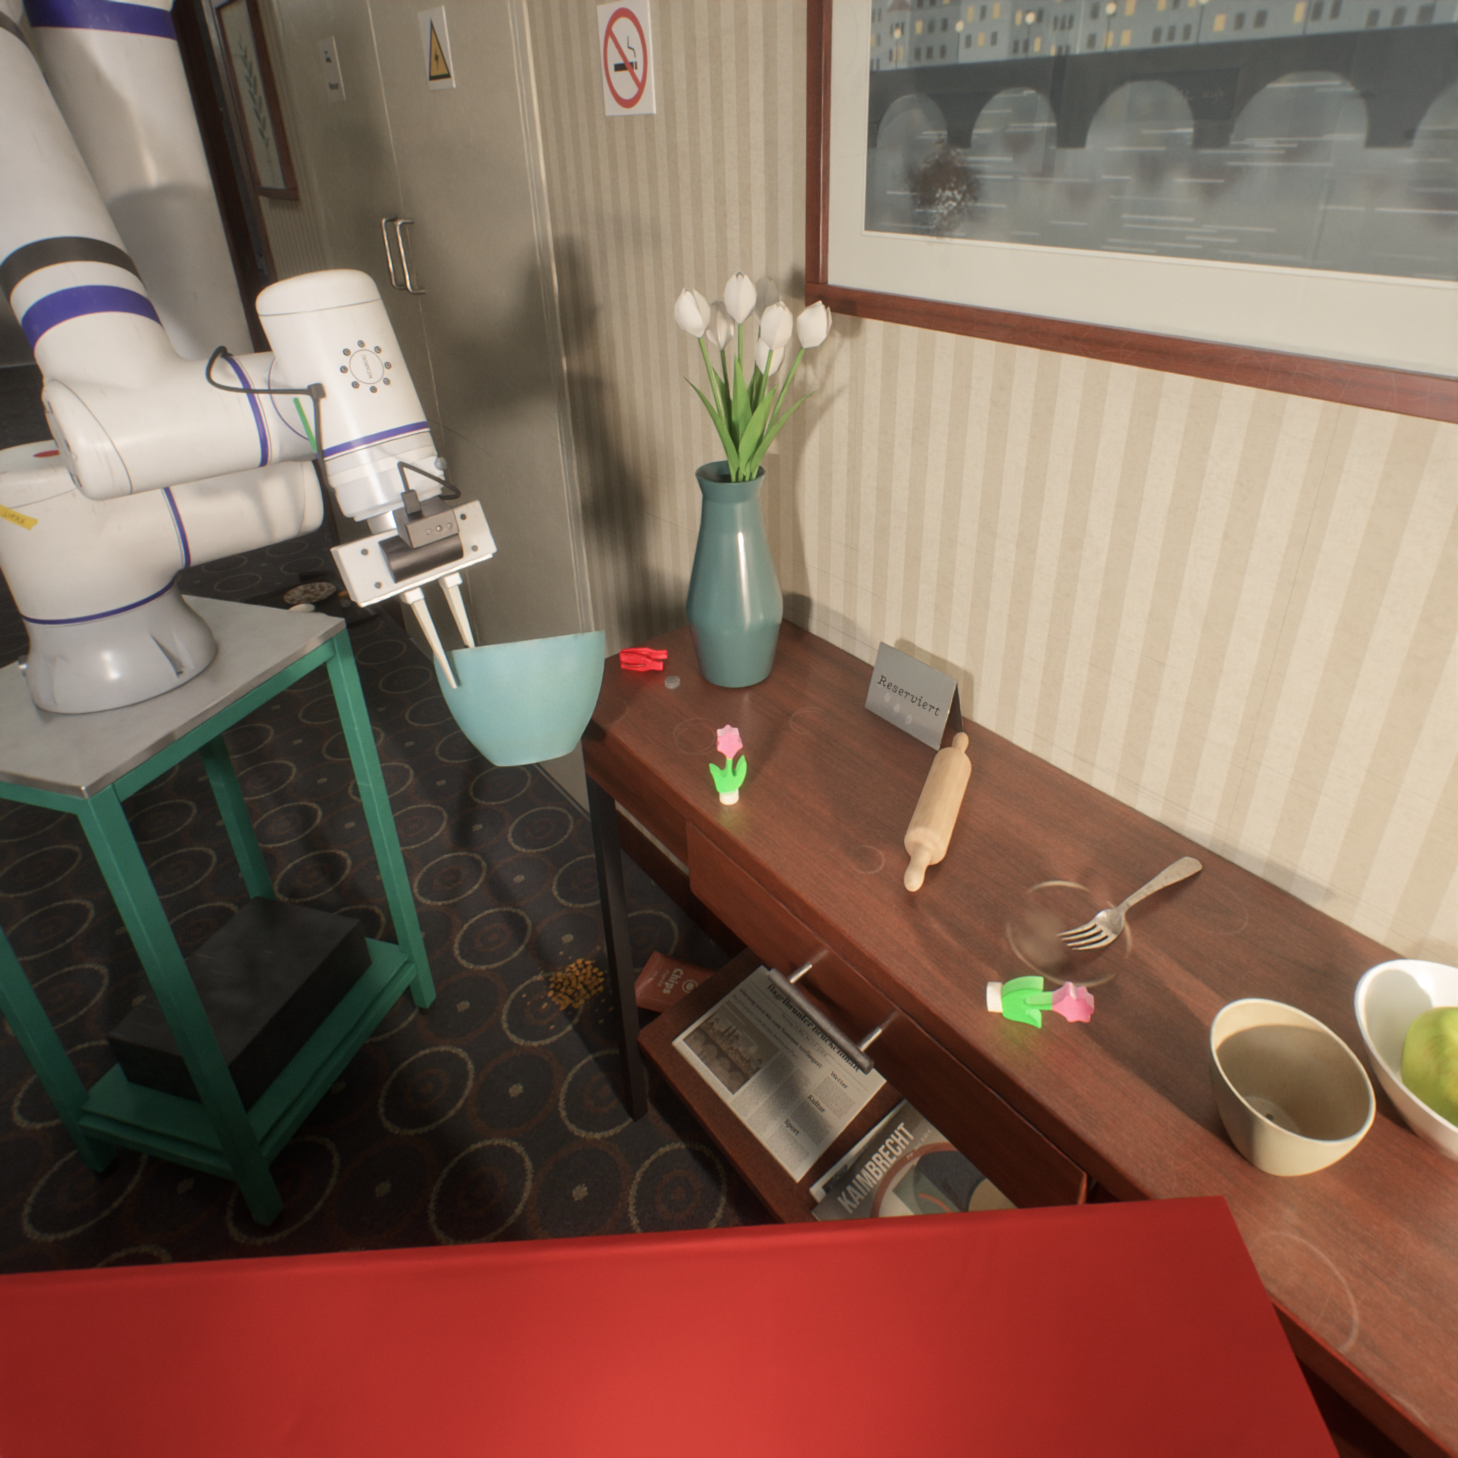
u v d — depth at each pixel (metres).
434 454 0.791
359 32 1.783
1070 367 0.809
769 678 1.102
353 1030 1.398
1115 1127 0.591
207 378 0.730
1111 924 0.744
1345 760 0.723
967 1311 0.305
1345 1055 0.569
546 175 1.408
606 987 1.638
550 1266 0.315
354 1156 1.353
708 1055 1.312
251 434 0.774
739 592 1.014
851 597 1.136
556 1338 0.295
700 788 0.905
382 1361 0.289
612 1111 1.424
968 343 0.887
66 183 0.744
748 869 0.833
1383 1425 0.470
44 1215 1.270
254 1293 0.306
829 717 1.027
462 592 2.303
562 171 1.369
